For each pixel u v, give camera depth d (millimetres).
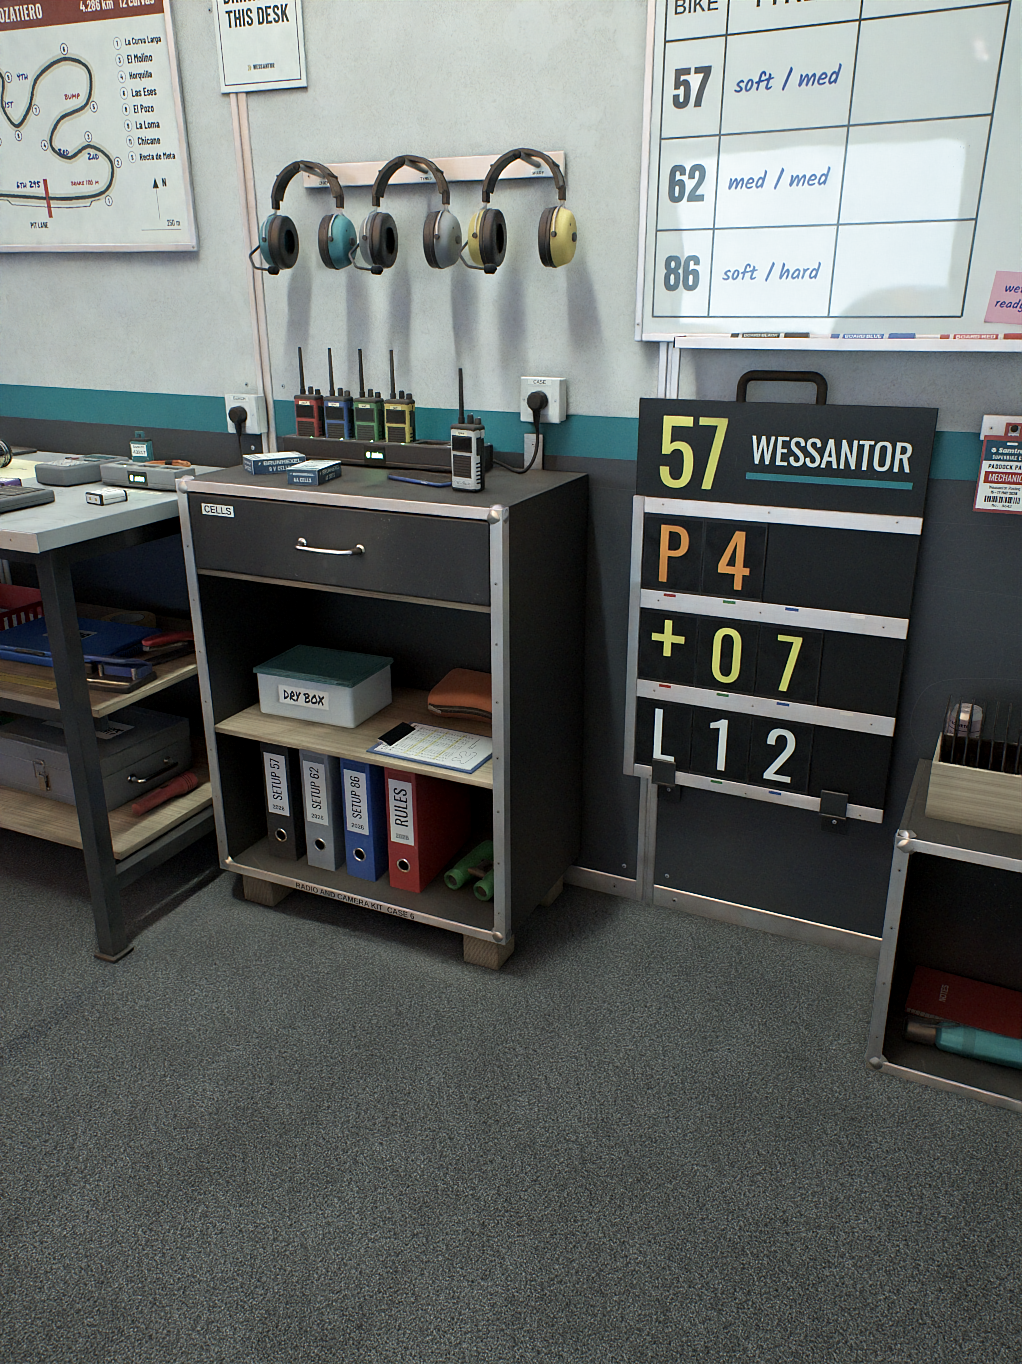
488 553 1832
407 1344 1419
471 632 2353
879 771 2036
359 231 2055
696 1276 1512
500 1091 1849
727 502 1995
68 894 2455
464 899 2232
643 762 2244
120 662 2179
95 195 2419
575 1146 1733
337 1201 1634
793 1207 1622
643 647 2158
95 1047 1966
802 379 1864
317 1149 1731
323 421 2274
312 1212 1616
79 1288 1504
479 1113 1801
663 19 1803
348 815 2270
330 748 2153
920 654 1970
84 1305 1480
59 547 1925
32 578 2930
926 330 1780
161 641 2361
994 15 1613
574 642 2198
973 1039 1890
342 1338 1428
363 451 2193
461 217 2080
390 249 2105
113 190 2394
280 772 2315
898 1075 1882
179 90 2239
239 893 2451
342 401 2208
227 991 2114
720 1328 1439
